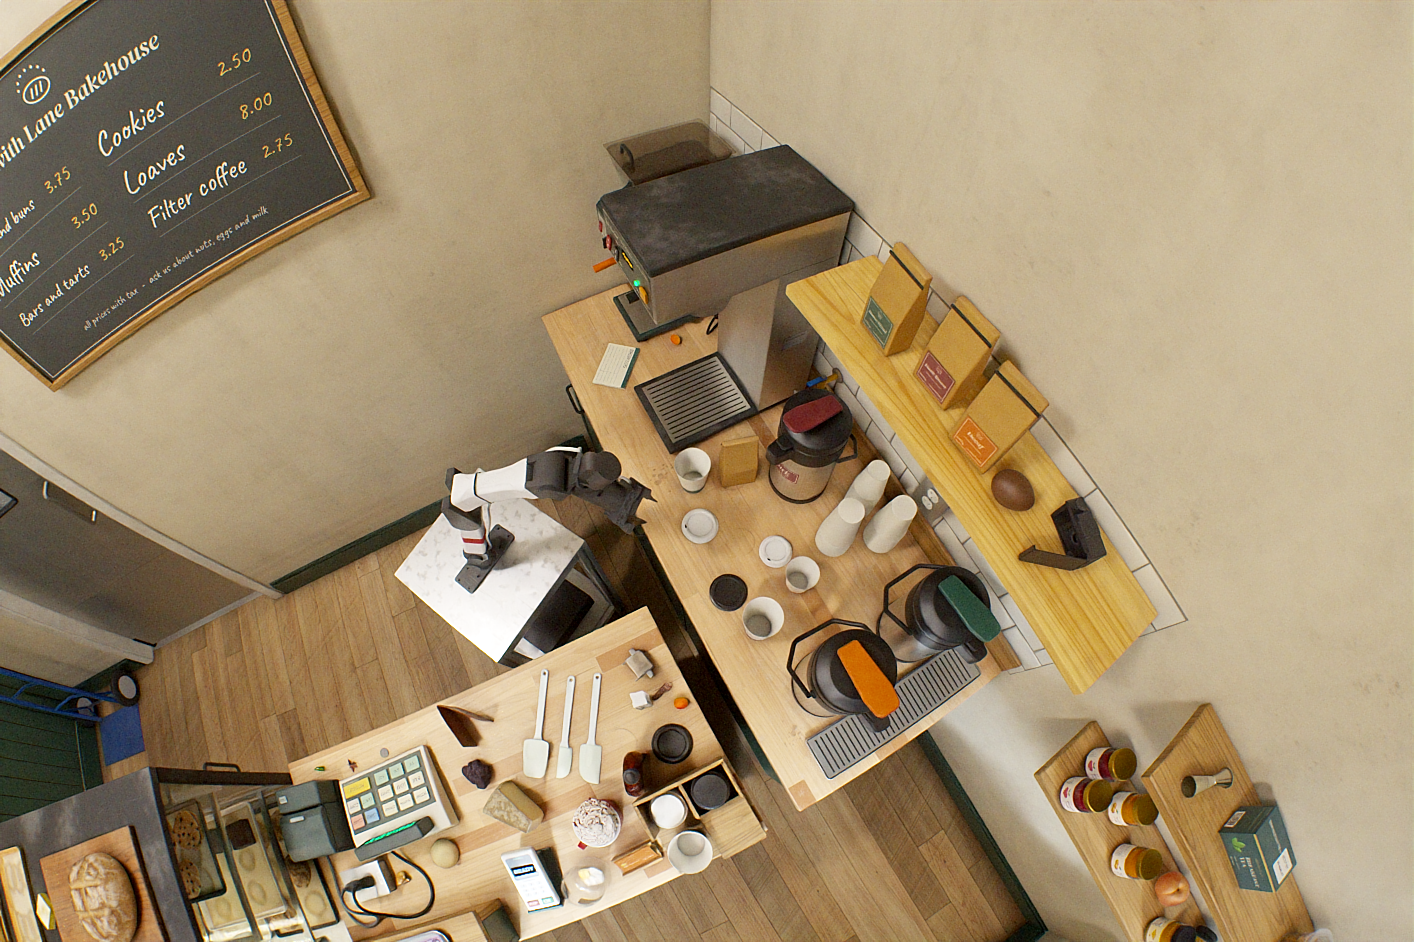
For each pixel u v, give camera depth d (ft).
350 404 5.195
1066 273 2.251
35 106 1.419
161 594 5.644
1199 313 1.691
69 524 3.857
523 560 4.704
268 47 2.308
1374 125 0.757
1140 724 2.701
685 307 3.372
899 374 3.067
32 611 3.958
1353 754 1.265
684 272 3.111
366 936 2.831
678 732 3.797
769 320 4.003
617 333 5.593
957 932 5.098
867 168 3.200
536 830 3.420
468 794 3.511
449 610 4.455
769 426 5.096
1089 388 2.399
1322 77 0.844
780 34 3.224
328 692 6.391
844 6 2.601
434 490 7.179
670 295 3.214
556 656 4.074
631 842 3.417
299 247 3.603
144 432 3.750
